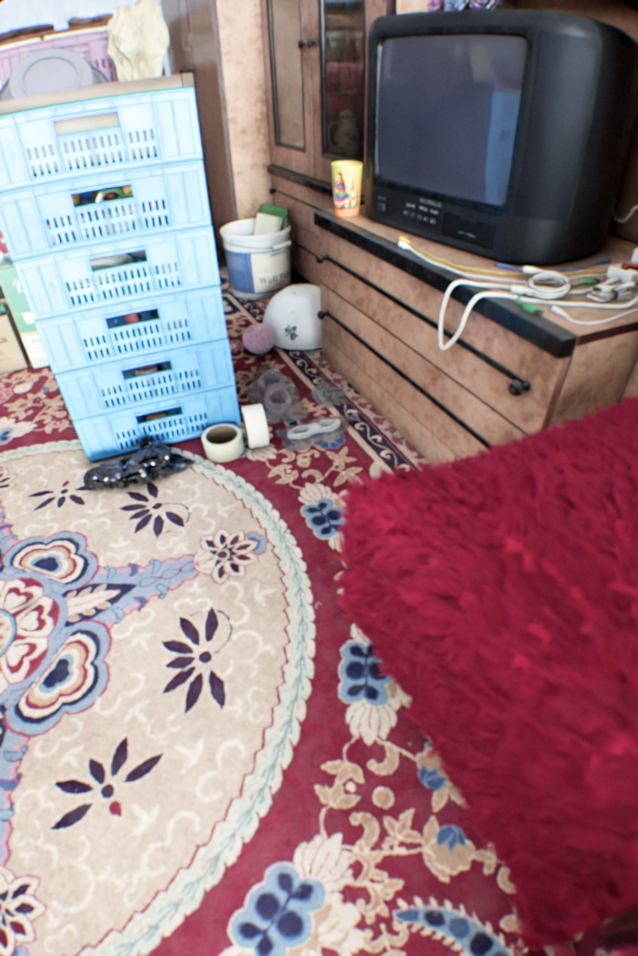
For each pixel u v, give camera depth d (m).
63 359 1.058
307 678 0.813
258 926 0.560
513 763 0.454
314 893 0.587
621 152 0.865
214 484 1.179
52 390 1.541
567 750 0.390
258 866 0.612
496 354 0.882
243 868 0.611
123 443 1.247
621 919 0.348
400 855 0.617
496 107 0.828
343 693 0.792
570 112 0.757
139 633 0.884
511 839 0.486
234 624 0.893
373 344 1.286
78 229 0.907
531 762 0.420
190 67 1.979
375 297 1.204
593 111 0.756
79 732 0.750
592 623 0.438
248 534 1.056
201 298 1.084
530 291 0.818
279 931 0.555
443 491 0.576
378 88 1.030
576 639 0.431
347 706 0.775
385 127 1.065
